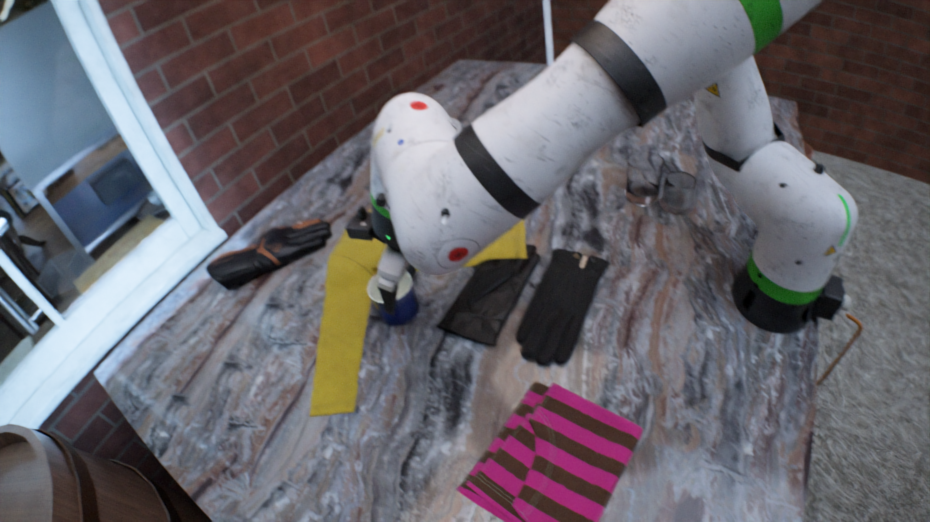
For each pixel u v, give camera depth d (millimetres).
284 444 630
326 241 983
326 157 1373
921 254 1483
